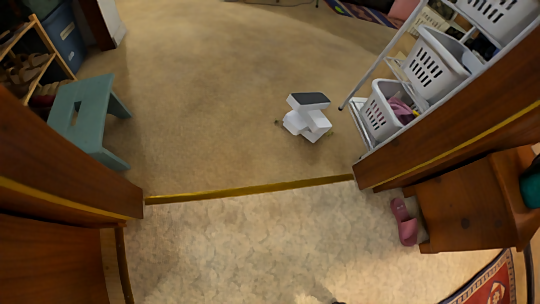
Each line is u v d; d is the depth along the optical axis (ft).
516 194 1.338
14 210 0.828
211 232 2.167
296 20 4.446
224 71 3.201
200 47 3.395
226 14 4.096
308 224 2.397
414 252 2.448
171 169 2.380
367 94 3.598
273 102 3.079
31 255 0.833
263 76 3.291
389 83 2.615
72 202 1.016
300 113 2.660
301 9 4.856
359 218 2.537
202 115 2.770
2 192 0.547
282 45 3.798
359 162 2.653
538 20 0.488
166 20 3.700
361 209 2.596
